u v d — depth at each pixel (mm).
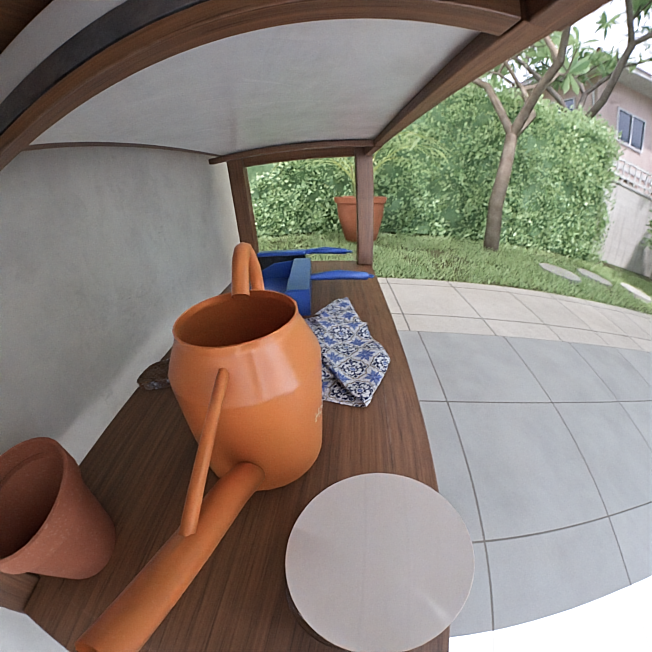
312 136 381
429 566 93
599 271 1566
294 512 217
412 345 888
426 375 753
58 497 135
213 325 259
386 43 79
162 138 259
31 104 78
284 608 151
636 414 386
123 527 213
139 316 477
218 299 232
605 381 539
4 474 166
